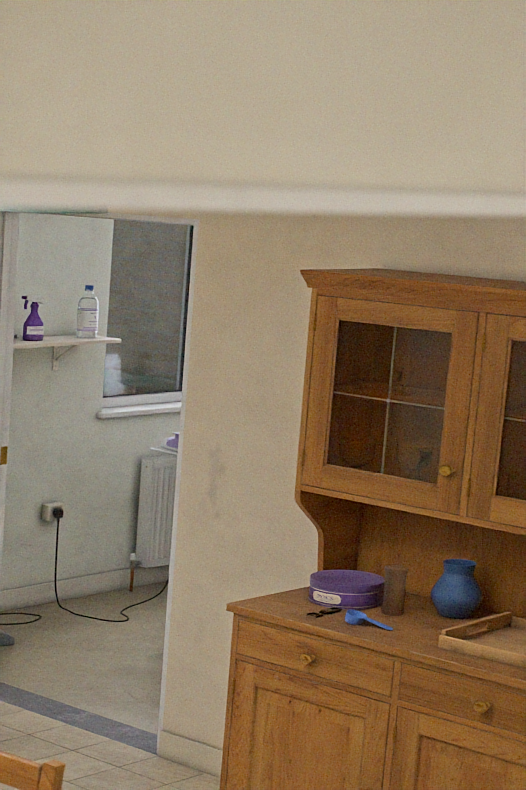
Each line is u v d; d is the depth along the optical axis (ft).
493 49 4.574
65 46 3.577
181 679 18.204
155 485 25.225
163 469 25.281
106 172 3.716
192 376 17.716
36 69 3.536
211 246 17.391
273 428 17.079
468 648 14.098
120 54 3.684
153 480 25.202
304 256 16.634
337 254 16.375
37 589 24.379
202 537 17.827
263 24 3.965
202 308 17.544
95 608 24.402
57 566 24.620
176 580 18.122
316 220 16.501
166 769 18.111
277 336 16.941
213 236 17.362
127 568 25.601
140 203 3.778
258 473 17.257
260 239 16.970
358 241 16.203
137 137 3.760
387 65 4.290
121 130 3.724
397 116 4.352
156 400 25.792
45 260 23.458
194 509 17.865
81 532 24.825
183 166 3.871
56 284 23.668
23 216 23.059
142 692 20.674
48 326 23.704
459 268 15.505
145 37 3.724
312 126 4.141
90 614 24.072
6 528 23.832
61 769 10.845
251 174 4.026
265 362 17.069
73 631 23.177
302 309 16.708
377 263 16.084
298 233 16.656
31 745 18.656
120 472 25.148
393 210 4.381
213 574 17.774
